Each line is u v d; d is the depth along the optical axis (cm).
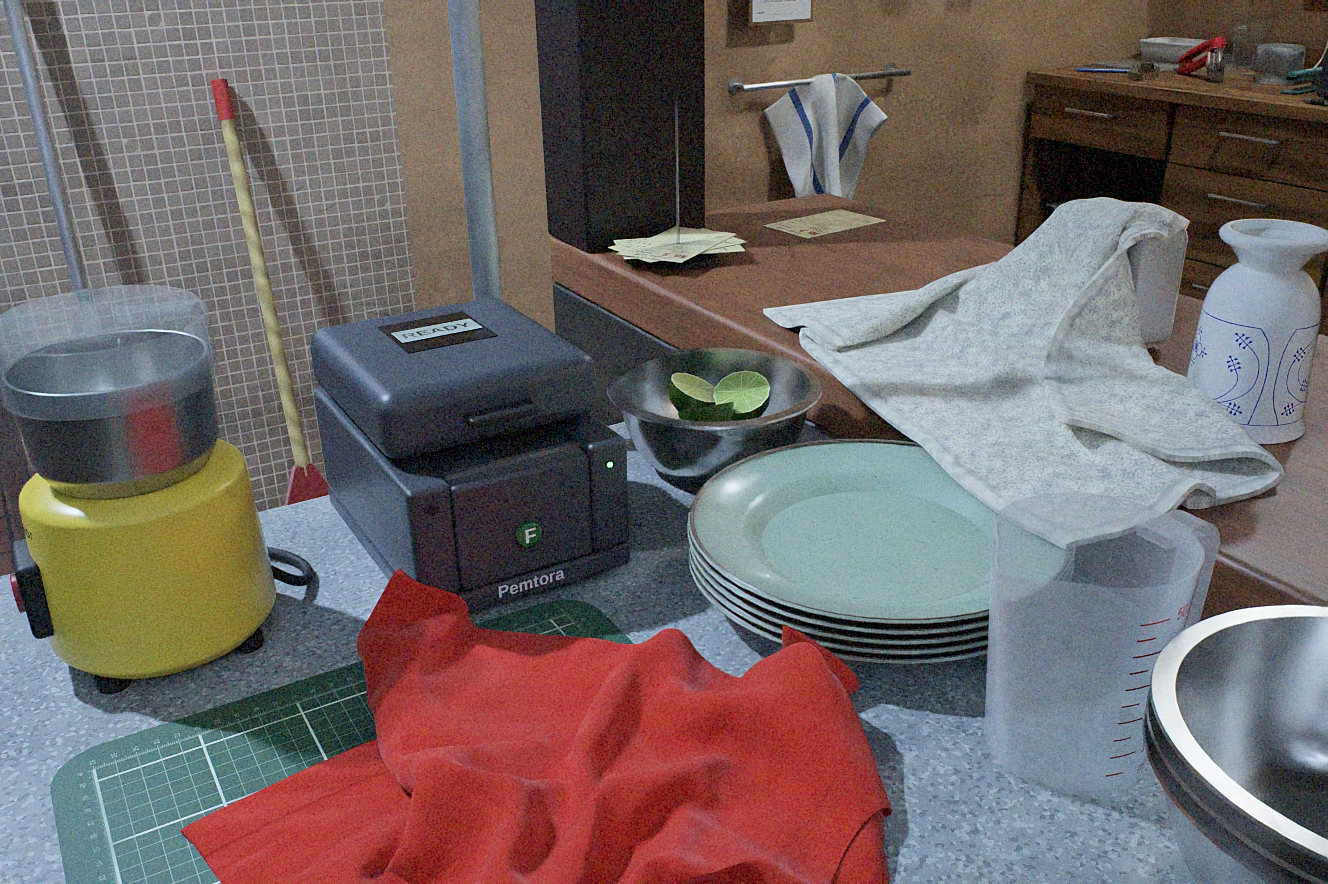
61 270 192.9
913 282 112.8
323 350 73.8
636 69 119.1
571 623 68.8
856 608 62.3
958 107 282.4
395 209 218.7
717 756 56.7
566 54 117.6
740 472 77.1
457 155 221.3
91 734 60.4
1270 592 62.3
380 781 56.0
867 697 62.3
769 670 59.5
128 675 62.7
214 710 61.7
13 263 188.9
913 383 87.5
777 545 71.4
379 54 207.2
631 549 77.2
